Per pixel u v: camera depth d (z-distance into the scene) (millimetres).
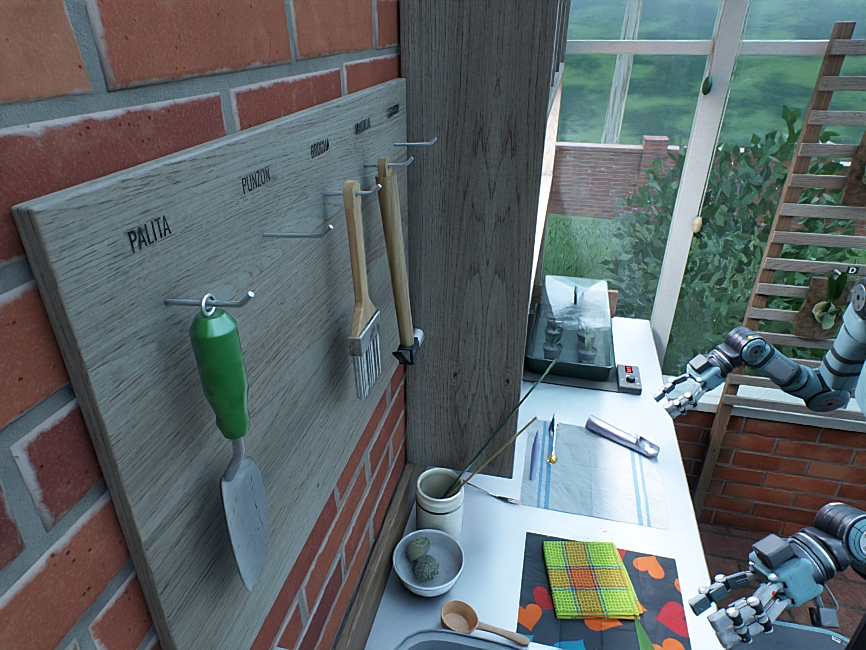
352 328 622
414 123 879
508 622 999
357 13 678
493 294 982
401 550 1082
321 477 672
